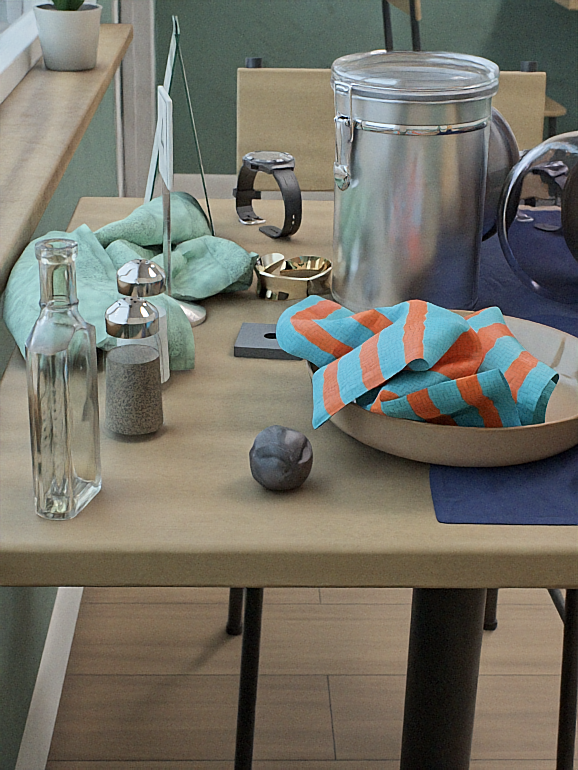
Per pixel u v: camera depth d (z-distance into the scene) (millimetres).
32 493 745
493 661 1861
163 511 730
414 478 774
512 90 1615
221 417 846
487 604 1914
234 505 738
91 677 1802
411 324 759
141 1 3394
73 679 1797
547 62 3769
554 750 1685
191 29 3697
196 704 1753
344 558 702
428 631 1111
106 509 730
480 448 758
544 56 3762
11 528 708
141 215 1048
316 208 1309
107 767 1633
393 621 1948
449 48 3743
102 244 1021
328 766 1645
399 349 744
